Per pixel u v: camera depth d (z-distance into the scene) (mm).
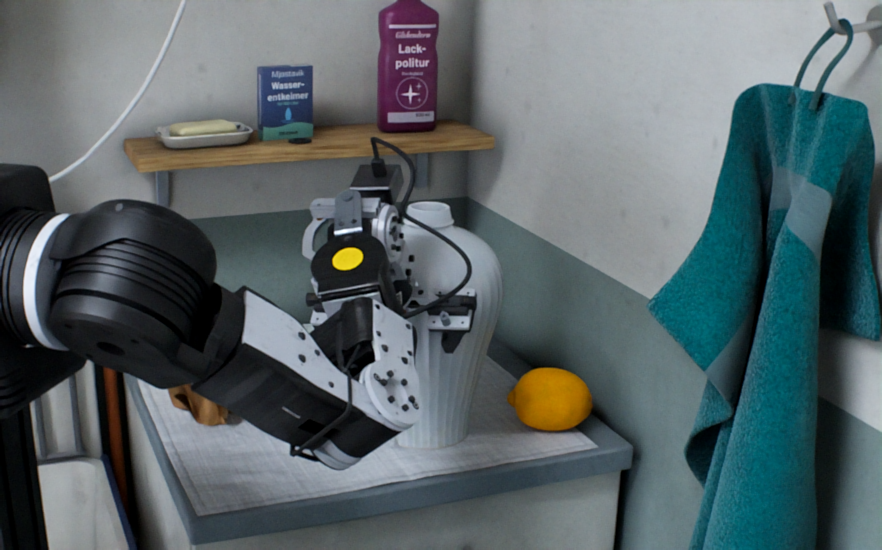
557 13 1406
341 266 976
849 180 889
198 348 797
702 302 924
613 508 1353
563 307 1473
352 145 1473
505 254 1617
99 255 751
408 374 925
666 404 1269
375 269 967
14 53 1398
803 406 909
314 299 1173
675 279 940
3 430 852
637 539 1353
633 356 1325
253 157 1426
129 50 1458
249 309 828
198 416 1327
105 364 803
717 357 923
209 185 1556
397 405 889
